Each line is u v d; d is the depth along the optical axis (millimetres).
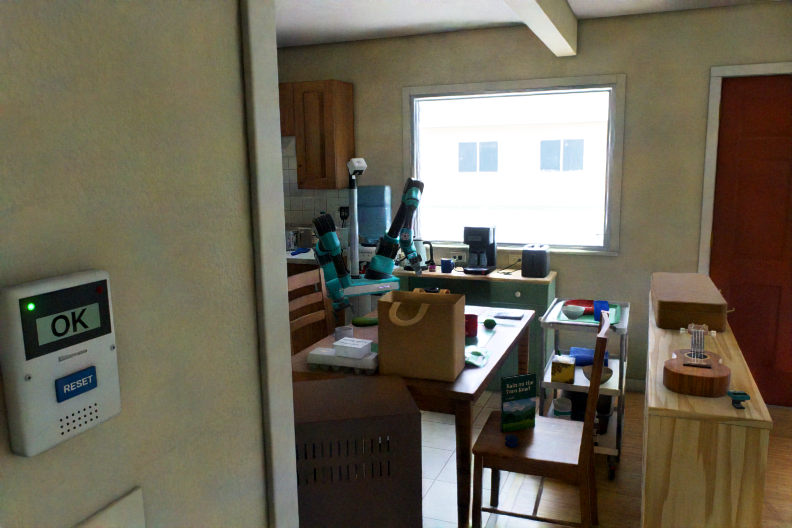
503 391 2577
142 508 649
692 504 1732
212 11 724
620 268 4168
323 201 4899
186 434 716
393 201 4691
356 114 4688
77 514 581
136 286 635
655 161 3985
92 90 574
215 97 736
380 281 3953
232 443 798
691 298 2500
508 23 4106
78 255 568
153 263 655
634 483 3070
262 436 861
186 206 698
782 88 3674
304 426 1862
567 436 2563
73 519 577
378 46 4540
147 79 636
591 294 4265
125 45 608
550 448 2461
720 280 3959
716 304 2409
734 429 1661
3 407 508
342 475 1909
